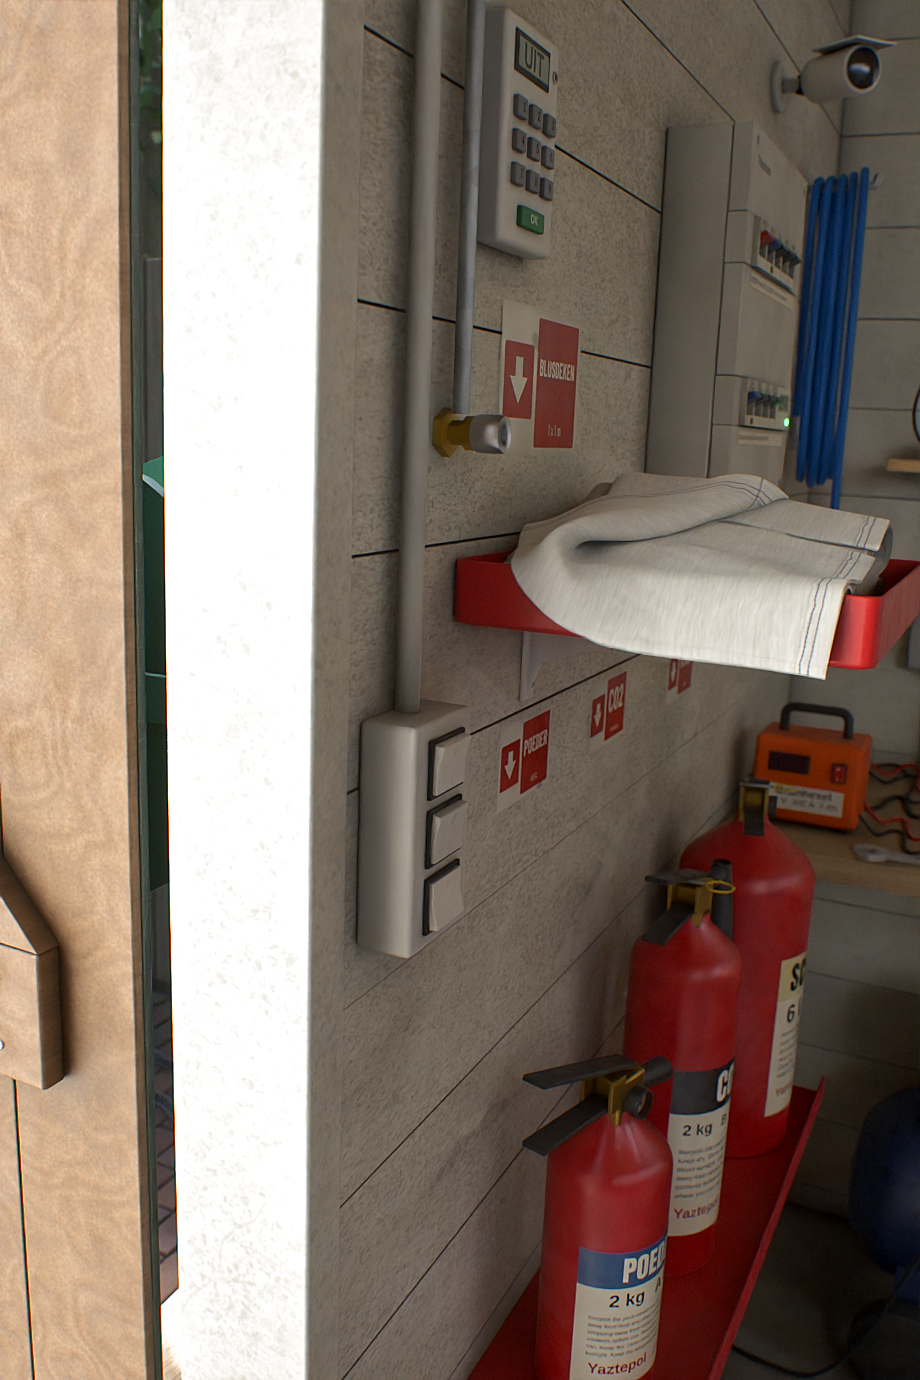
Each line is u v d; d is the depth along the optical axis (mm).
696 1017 1134
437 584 804
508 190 774
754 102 1397
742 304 1115
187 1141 774
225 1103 753
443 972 894
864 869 1562
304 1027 713
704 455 1152
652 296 1140
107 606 720
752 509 887
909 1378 1789
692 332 1136
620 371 1082
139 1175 796
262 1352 779
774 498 883
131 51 656
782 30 1479
